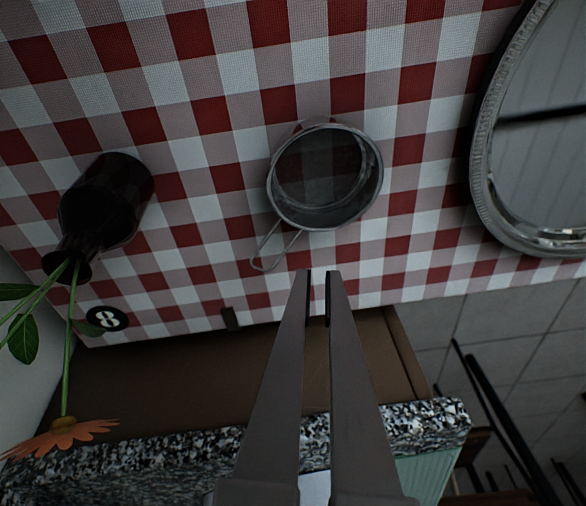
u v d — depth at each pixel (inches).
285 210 10.86
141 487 13.75
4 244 11.80
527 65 9.33
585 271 15.00
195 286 13.77
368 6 8.26
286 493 4.48
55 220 11.35
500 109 10.05
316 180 11.12
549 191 12.06
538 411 94.77
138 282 13.40
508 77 8.83
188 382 15.63
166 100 9.26
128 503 14.85
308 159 10.66
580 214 12.83
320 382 14.82
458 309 63.13
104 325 14.77
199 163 10.47
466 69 9.34
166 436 13.39
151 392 15.48
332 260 13.45
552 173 11.59
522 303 63.45
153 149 10.09
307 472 14.12
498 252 13.86
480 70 9.38
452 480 80.17
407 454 13.64
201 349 16.97
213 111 9.53
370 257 13.50
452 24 8.63
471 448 59.85
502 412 63.29
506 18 8.64
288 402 5.41
